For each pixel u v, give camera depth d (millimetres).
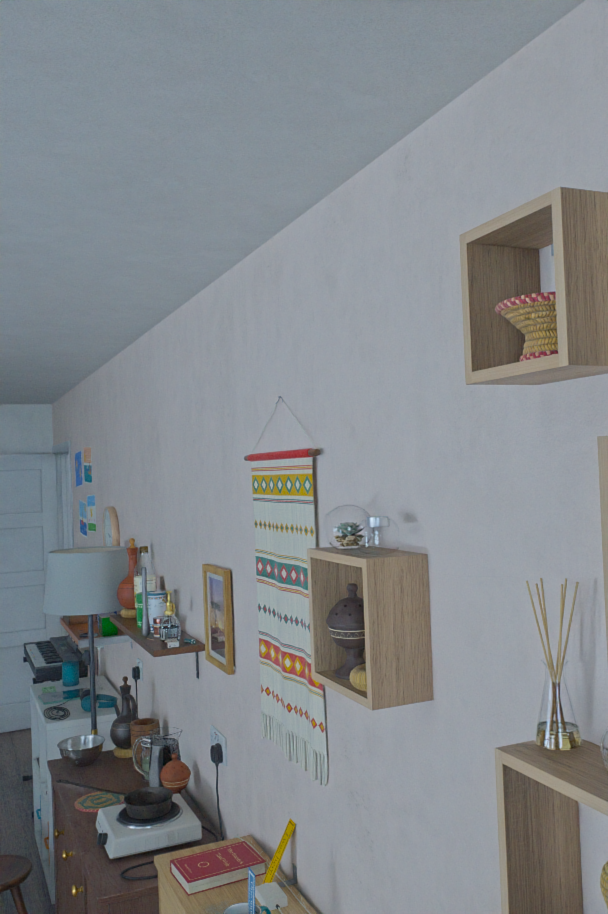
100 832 2541
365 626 1398
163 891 2153
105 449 4313
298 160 1563
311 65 1197
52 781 3245
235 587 2412
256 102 1311
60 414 5951
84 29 1078
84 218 1862
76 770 3165
